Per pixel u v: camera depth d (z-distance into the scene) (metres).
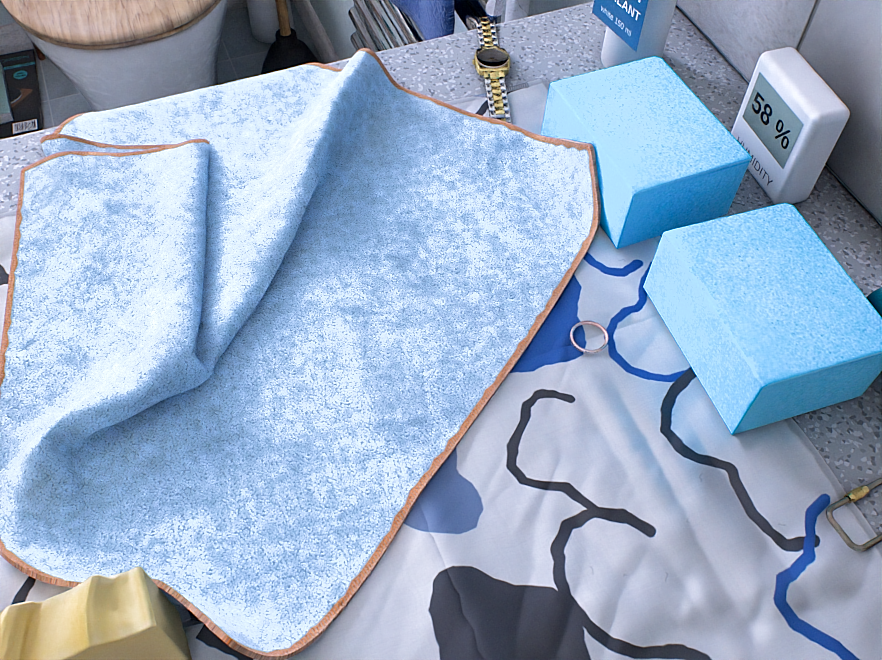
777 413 0.430
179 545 0.394
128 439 0.424
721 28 0.605
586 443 0.431
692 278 0.435
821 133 0.479
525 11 0.749
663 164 0.481
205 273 0.486
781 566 0.395
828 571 0.394
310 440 0.427
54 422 0.408
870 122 0.503
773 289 0.430
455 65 0.605
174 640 0.341
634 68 0.531
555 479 0.419
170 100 0.575
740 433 0.436
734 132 0.548
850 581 0.392
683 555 0.398
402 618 0.379
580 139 0.507
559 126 0.526
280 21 1.802
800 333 0.414
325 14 1.860
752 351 0.407
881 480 0.418
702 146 0.491
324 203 0.520
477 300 0.479
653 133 0.496
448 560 0.389
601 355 0.462
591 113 0.504
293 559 0.391
